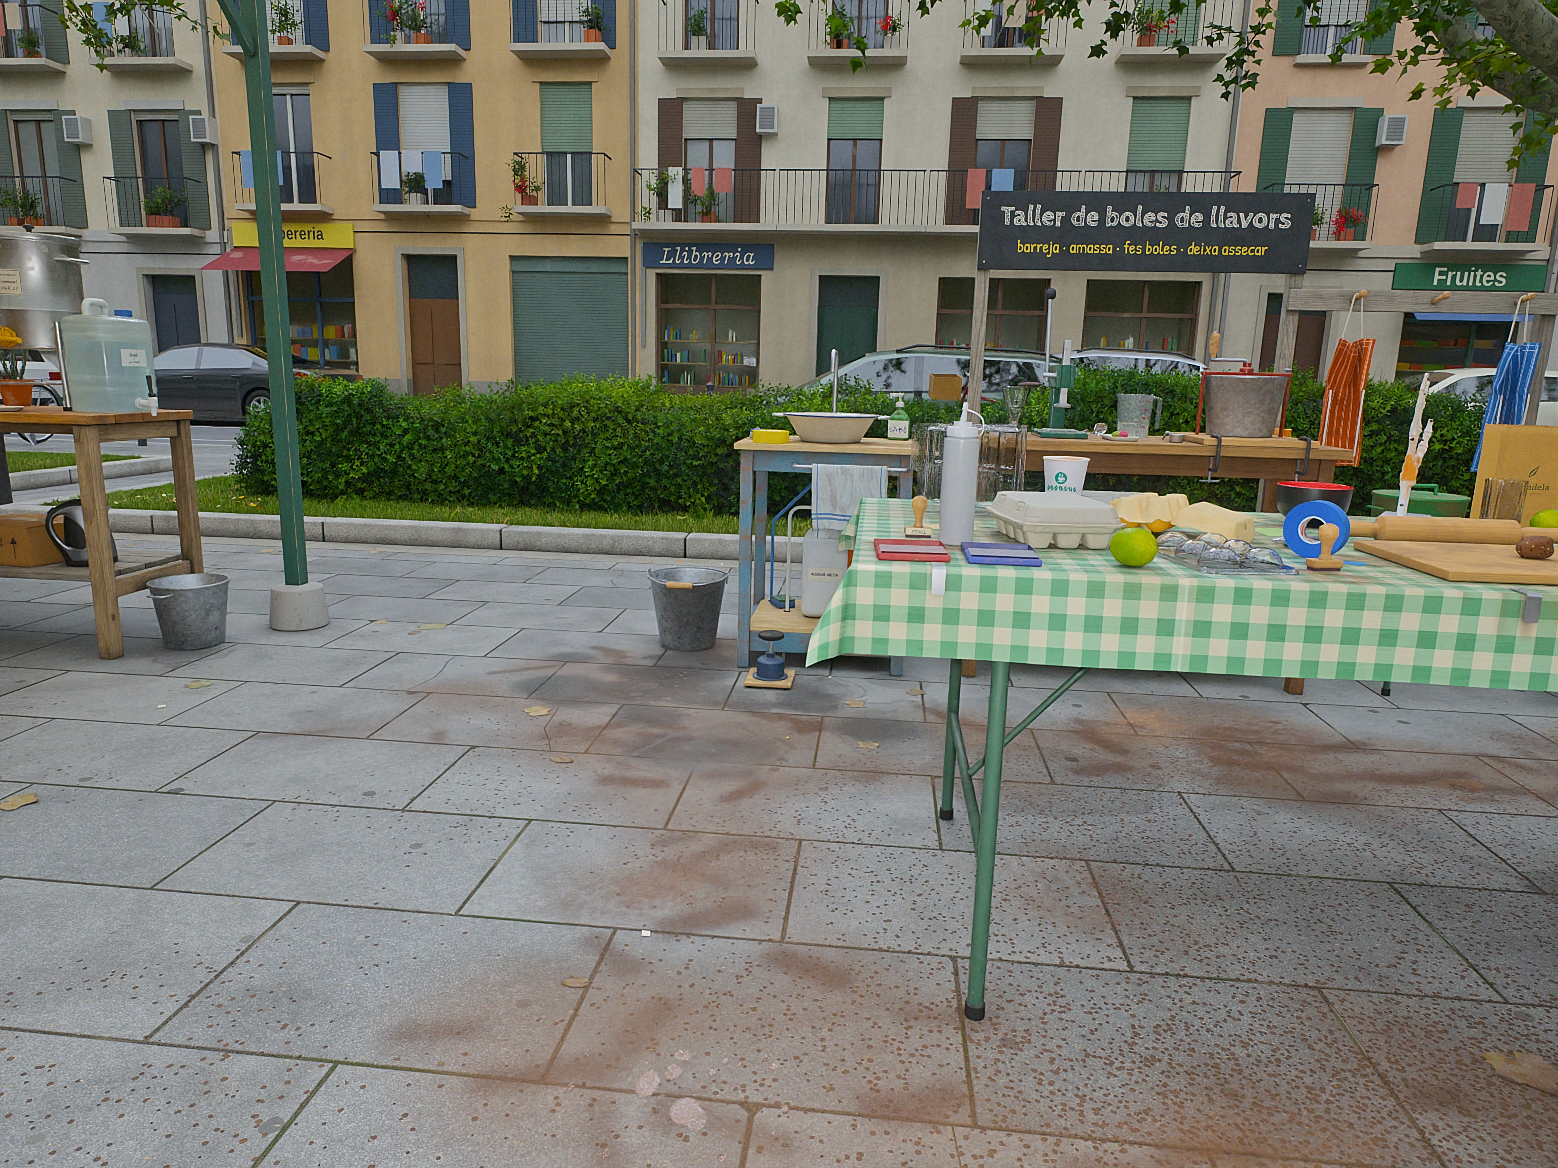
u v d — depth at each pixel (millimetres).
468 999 1565
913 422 5887
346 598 4229
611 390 6242
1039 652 1380
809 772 2497
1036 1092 1392
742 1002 1575
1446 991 1652
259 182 3424
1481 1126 1350
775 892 1912
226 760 2477
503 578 4709
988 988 1628
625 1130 1303
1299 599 1333
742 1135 1298
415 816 2197
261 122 3382
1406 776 2568
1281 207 3327
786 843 2114
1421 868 2076
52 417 3117
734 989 1608
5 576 3272
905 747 2682
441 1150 1262
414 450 6224
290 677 3144
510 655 3446
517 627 3824
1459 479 5578
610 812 2241
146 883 1885
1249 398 3094
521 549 5429
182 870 1938
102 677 3097
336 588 4410
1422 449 1908
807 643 3338
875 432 5842
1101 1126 1331
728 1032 1502
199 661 3288
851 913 1844
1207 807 2350
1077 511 1542
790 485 5906
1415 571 1448
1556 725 3000
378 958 1667
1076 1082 1414
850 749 2657
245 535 5588
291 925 1759
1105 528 1547
